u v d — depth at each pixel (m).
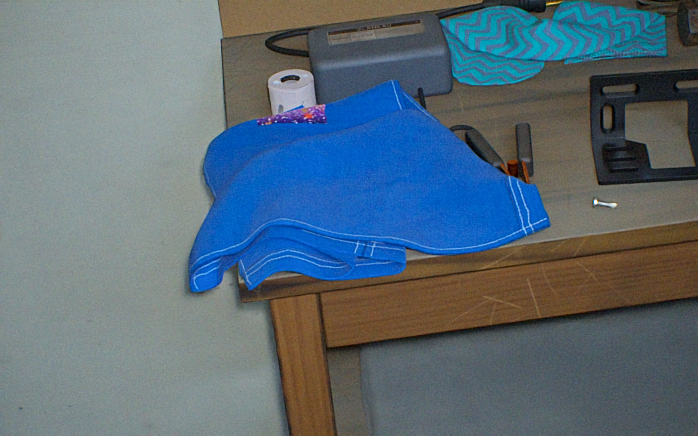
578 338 1.660
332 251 1.154
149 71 1.553
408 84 1.372
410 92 1.376
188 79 1.562
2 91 1.548
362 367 1.653
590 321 1.677
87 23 1.522
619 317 1.678
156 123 1.582
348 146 1.254
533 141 1.300
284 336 1.210
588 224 1.182
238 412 1.773
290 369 1.226
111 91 1.560
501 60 1.428
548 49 1.412
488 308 1.221
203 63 1.555
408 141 1.271
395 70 1.364
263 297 1.170
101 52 1.538
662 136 1.286
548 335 1.668
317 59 1.364
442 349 1.665
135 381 1.738
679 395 1.562
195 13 1.527
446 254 1.162
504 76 1.400
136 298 1.684
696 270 1.223
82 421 1.758
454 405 1.584
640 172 1.232
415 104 1.339
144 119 1.579
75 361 1.717
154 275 1.672
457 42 1.454
